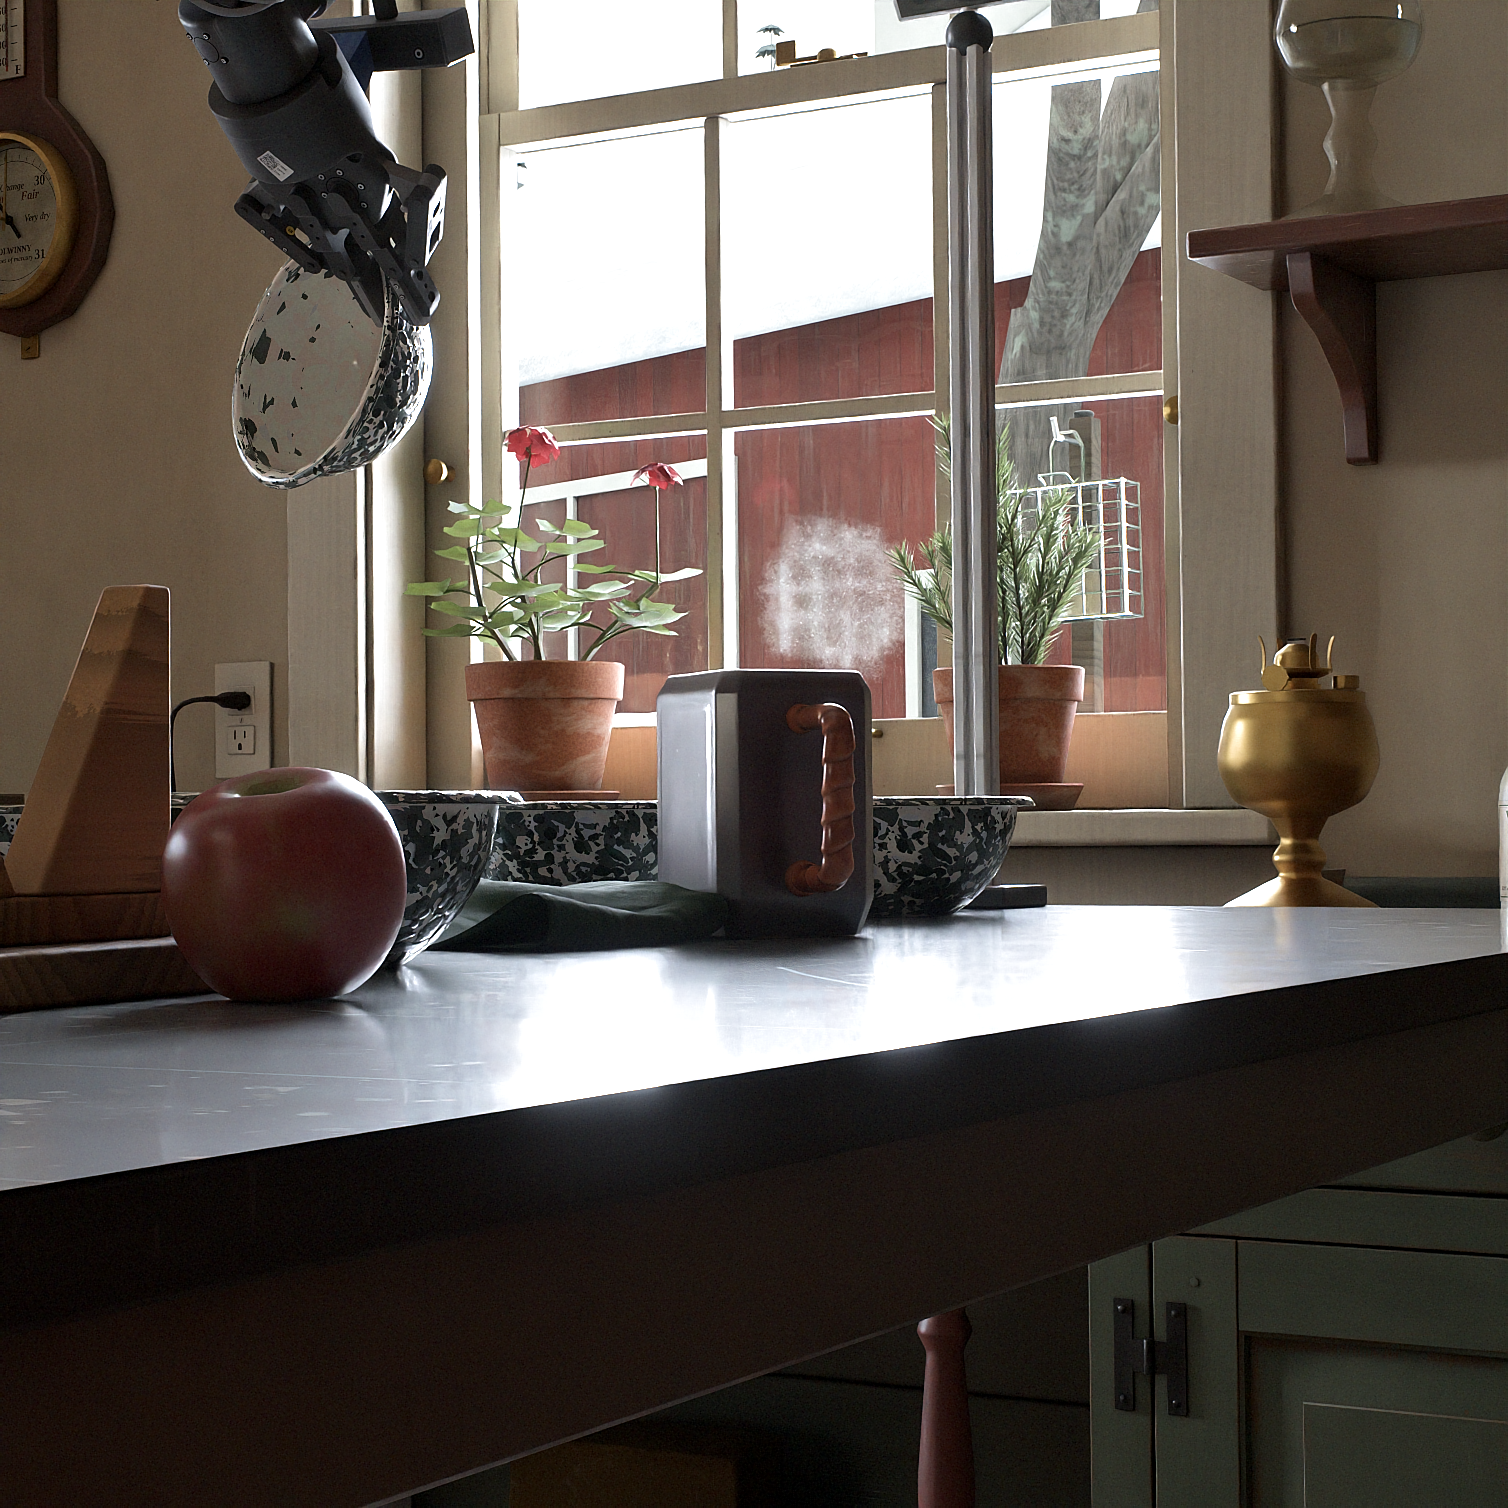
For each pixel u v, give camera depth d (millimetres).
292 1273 470
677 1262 589
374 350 1763
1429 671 2325
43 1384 433
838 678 1276
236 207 1636
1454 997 1022
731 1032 706
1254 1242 1957
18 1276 415
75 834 876
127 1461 449
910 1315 678
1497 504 2300
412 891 1014
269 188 1616
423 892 1018
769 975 964
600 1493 2484
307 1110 523
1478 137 2312
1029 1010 777
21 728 3066
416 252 1614
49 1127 498
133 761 902
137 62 3001
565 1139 537
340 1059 636
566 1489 2500
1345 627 2359
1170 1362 1983
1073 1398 2463
